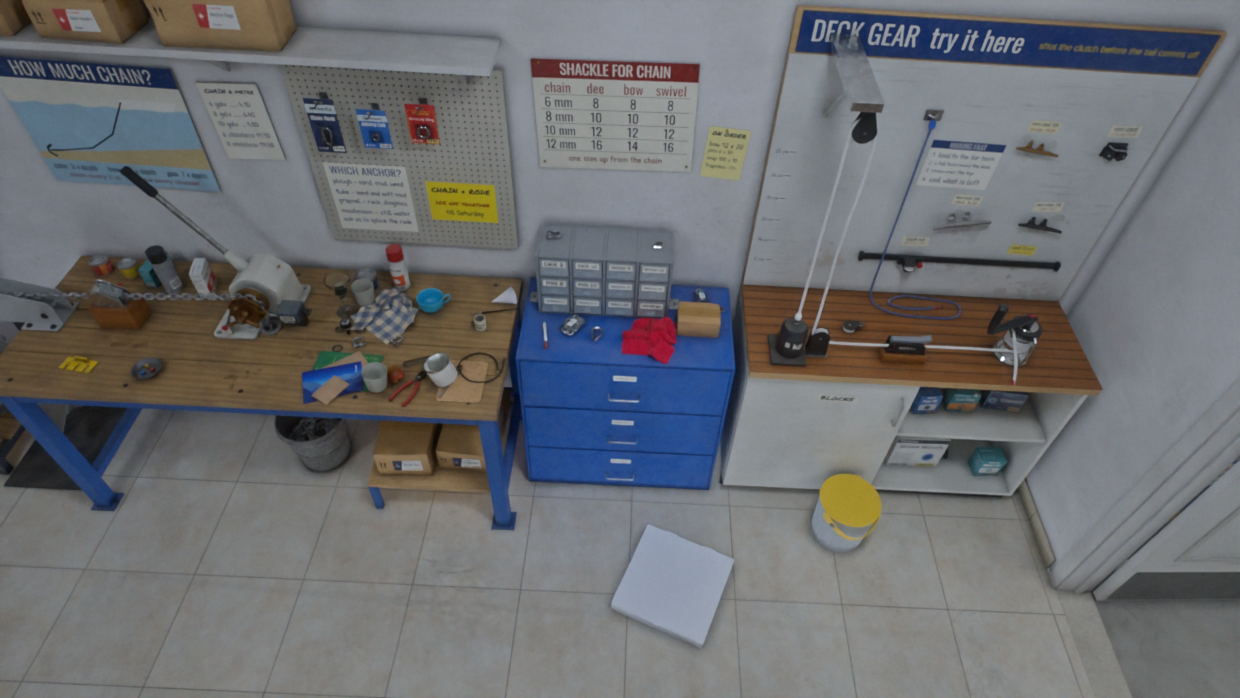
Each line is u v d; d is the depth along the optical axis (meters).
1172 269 2.658
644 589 3.119
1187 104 2.545
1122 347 2.905
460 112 2.612
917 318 3.066
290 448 3.563
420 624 3.027
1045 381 2.864
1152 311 2.748
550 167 2.789
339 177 2.823
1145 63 2.404
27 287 2.856
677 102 2.583
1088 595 3.249
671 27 2.400
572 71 2.511
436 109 2.606
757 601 3.160
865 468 3.315
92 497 3.248
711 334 2.977
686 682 2.923
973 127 2.589
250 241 3.097
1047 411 3.187
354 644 2.961
